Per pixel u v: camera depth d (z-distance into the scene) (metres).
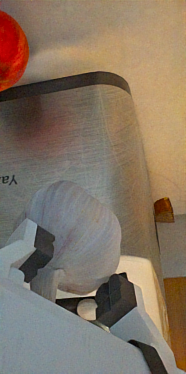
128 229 0.284
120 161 0.309
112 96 0.338
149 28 0.330
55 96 0.347
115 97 0.340
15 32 0.289
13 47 0.285
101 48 0.349
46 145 0.325
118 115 0.331
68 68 0.370
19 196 0.309
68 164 0.312
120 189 0.297
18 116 0.347
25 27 0.324
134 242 0.281
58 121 0.334
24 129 0.339
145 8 0.311
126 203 0.293
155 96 0.413
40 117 0.341
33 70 0.371
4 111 0.354
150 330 0.155
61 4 0.305
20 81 0.384
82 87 0.345
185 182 0.608
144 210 0.310
